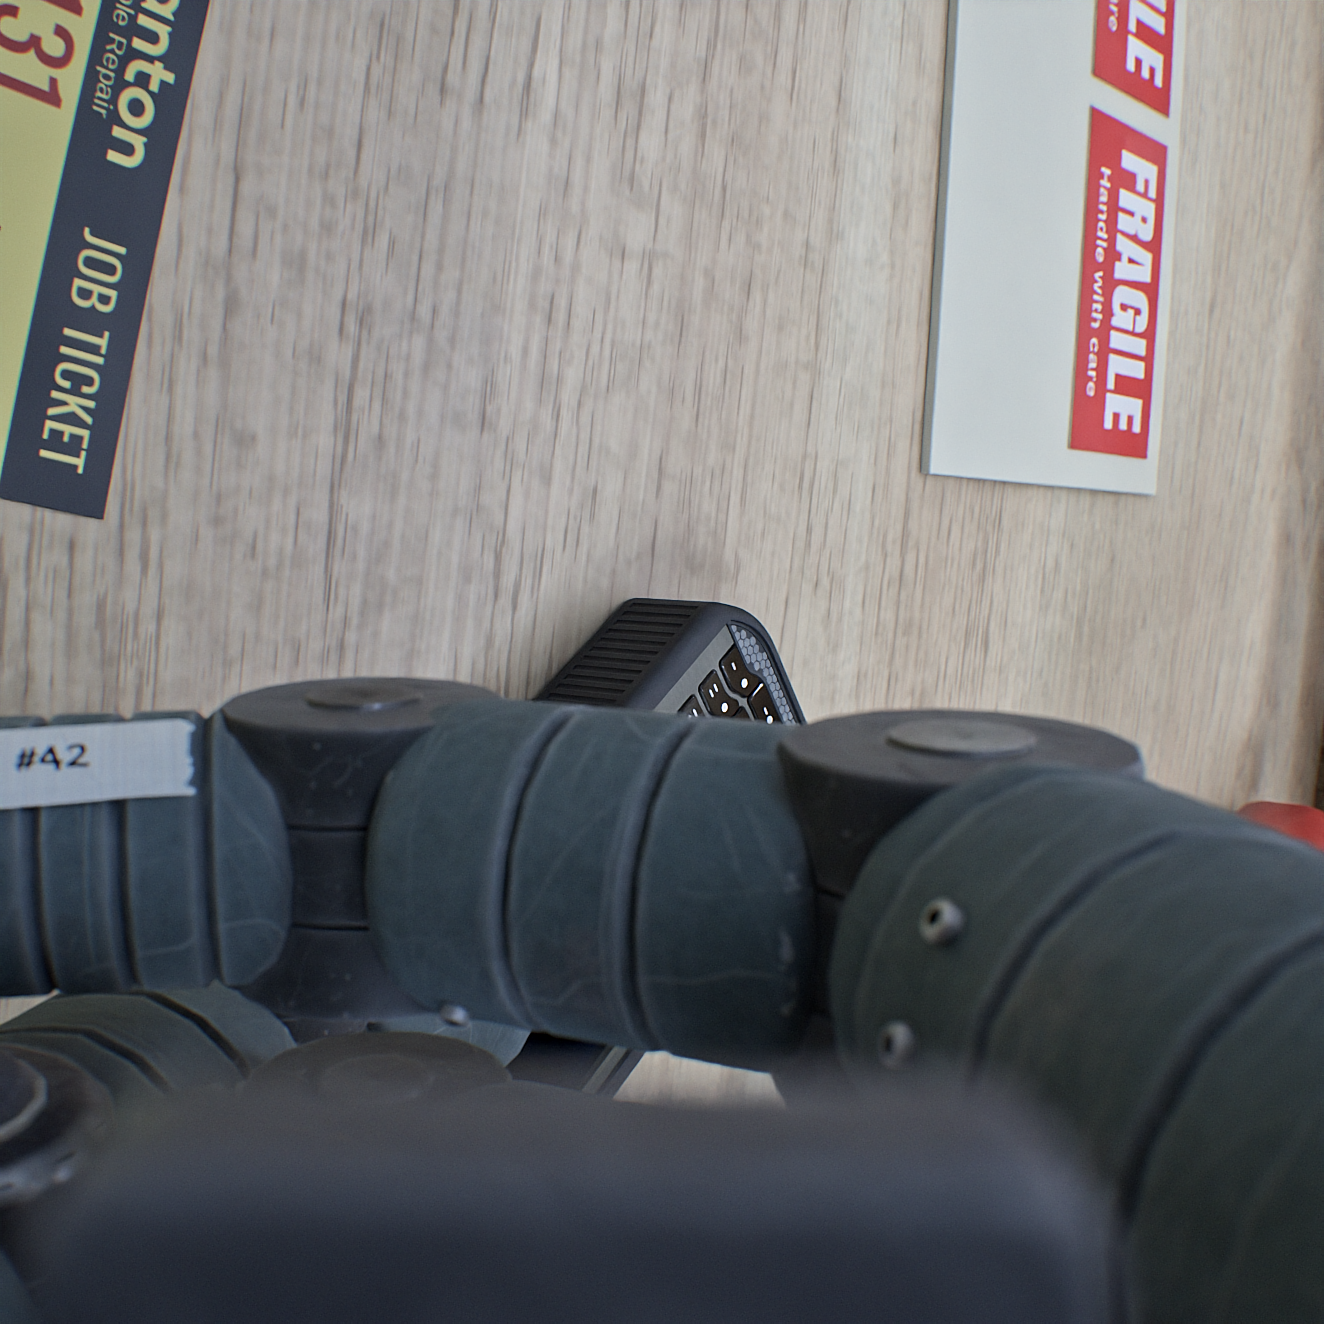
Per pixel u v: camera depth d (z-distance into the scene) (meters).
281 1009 0.137
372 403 0.245
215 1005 0.162
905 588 0.368
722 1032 0.121
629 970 0.122
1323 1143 0.065
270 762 0.133
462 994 0.131
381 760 0.132
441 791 0.129
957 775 0.112
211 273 0.220
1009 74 0.373
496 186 0.259
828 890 0.116
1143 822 0.094
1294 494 0.563
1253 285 0.512
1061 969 0.086
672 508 0.302
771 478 0.324
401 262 0.246
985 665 0.401
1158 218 0.442
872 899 0.107
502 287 0.263
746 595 0.323
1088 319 0.415
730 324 0.309
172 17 0.209
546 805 0.125
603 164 0.277
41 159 0.198
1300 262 0.545
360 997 0.135
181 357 0.218
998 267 0.378
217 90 0.217
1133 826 0.094
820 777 0.115
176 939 0.132
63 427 0.206
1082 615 0.440
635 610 0.289
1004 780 0.108
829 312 0.333
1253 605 0.543
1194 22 0.458
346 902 0.134
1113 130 0.416
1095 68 0.404
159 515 0.219
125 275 0.210
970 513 0.387
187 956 0.133
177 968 0.134
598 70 0.273
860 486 0.349
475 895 0.126
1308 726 0.605
